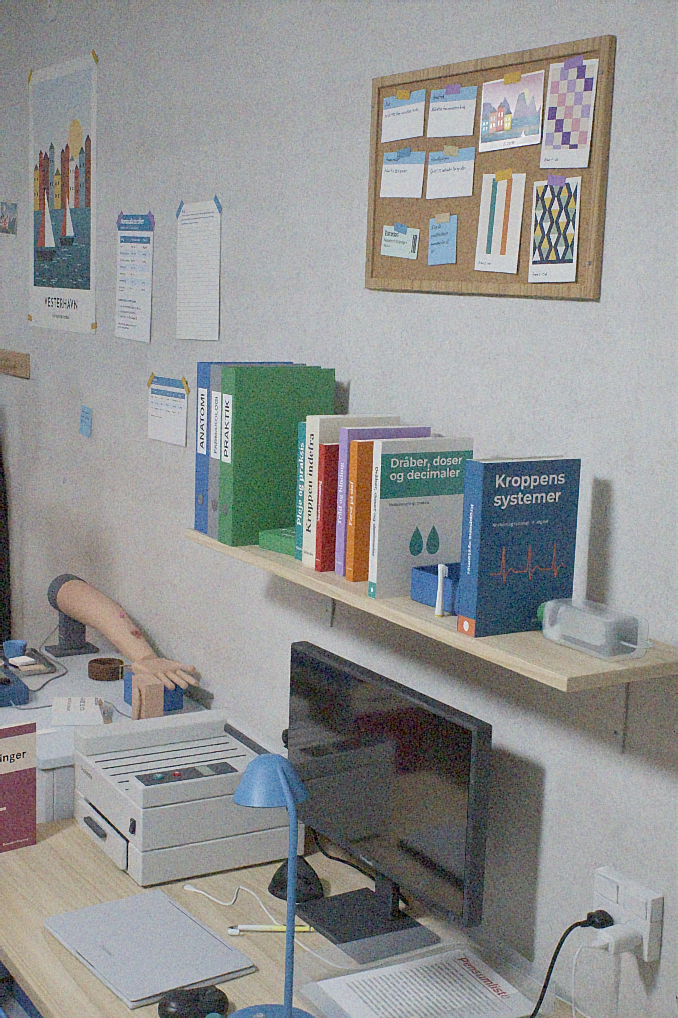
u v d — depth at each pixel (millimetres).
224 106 2936
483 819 2107
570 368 2057
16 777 2609
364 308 2521
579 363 2040
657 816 1955
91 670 3347
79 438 3750
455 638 1931
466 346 2269
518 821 2224
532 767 2186
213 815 2522
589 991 2100
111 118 3445
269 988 2150
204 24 2993
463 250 2247
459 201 2249
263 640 2922
